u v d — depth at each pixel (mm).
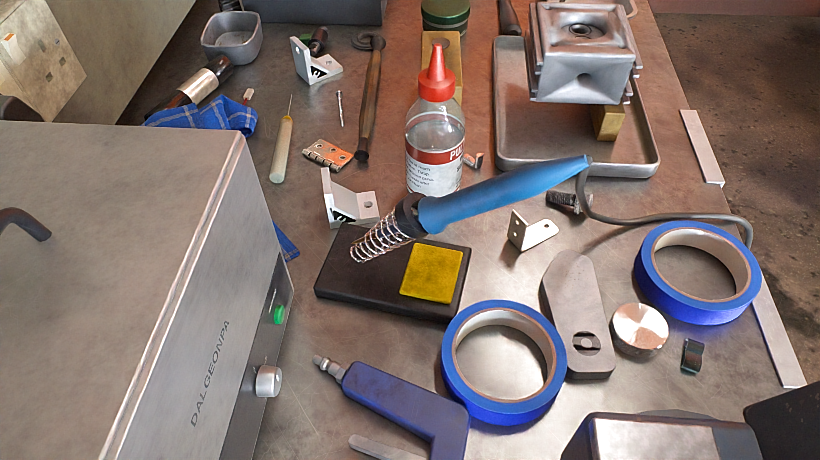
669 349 450
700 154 593
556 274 483
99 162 324
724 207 548
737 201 1749
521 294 487
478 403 399
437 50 438
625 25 574
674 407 419
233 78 705
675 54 2282
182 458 278
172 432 265
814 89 2113
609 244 521
